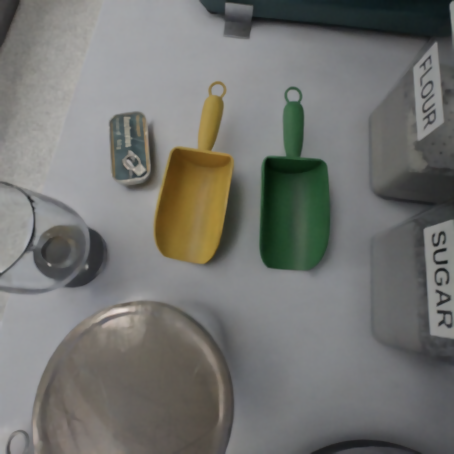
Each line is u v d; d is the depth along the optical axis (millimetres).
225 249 330
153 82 389
